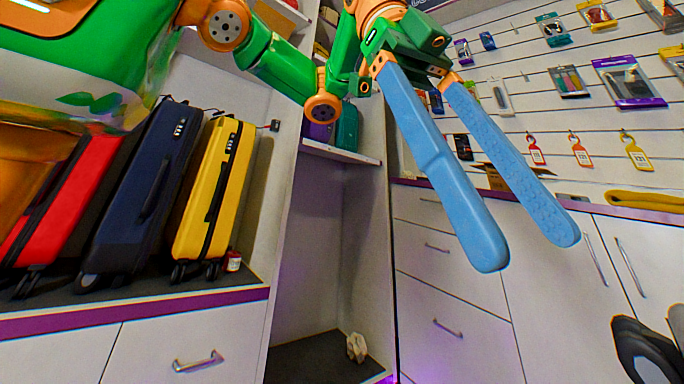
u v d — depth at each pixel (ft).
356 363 3.726
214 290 2.631
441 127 6.102
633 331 0.774
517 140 4.831
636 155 3.547
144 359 2.104
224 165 3.243
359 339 3.904
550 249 3.118
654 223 2.857
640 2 4.162
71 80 0.558
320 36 6.435
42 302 1.953
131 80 0.663
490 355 3.122
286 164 3.821
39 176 0.828
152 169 2.726
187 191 3.277
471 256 0.302
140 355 2.097
